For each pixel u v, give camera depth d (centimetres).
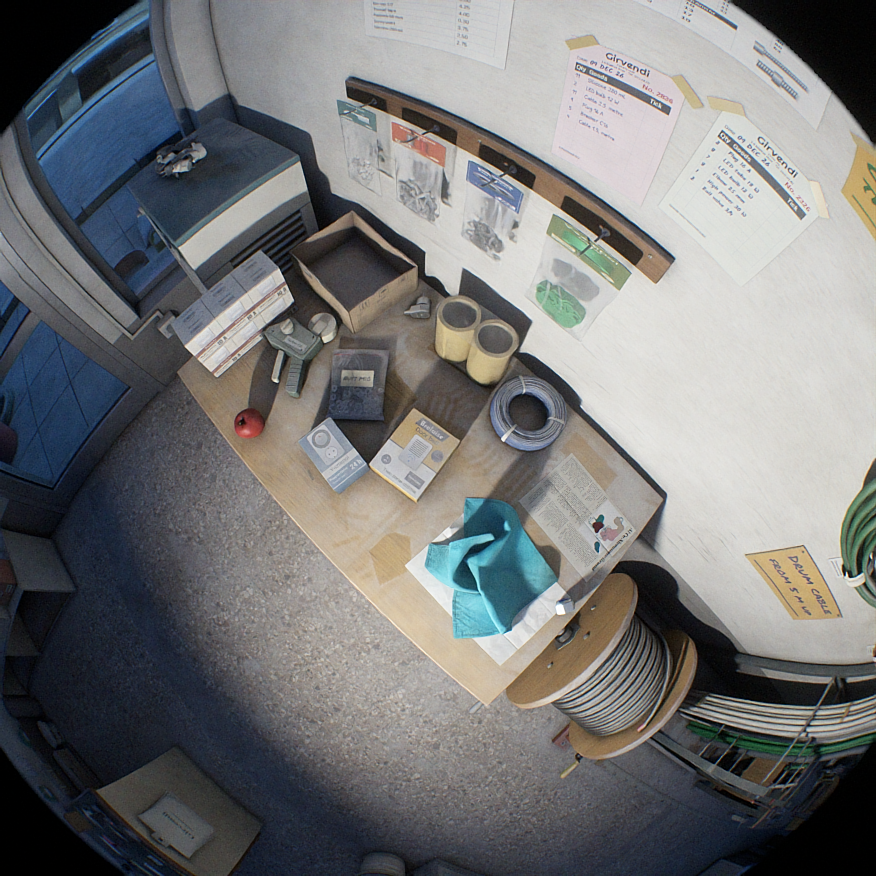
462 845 122.8
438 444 85.1
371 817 127.0
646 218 44.8
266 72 67.7
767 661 92.8
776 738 71.4
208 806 104.6
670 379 64.1
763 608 82.4
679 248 44.3
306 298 99.4
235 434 89.8
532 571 83.7
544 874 113.4
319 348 94.3
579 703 106.3
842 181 14.3
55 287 86.4
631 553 133.6
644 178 39.9
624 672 103.6
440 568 82.0
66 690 126.6
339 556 83.9
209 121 90.9
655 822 121.1
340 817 126.0
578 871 112.2
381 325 97.8
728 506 72.7
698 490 78.5
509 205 54.3
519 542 85.7
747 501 66.3
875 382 26.9
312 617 151.7
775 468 54.6
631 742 94.2
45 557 134.4
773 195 26.6
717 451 65.7
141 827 52.9
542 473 89.8
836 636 54.7
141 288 133.6
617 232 48.7
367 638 150.5
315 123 77.8
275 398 92.3
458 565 82.4
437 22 35.5
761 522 65.8
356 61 52.0
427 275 102.2
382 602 81.8
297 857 114.3
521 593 82.9
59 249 78.0
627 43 23.6
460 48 38.9
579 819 126.4
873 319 22.6
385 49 46.0
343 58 52.6
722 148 27.6
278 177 81.5
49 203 64.8
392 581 83.0
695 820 116.7
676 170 35.4
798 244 28.2
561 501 88.3
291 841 118.2
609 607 117.5
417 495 82.3
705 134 27.9
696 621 127.2
